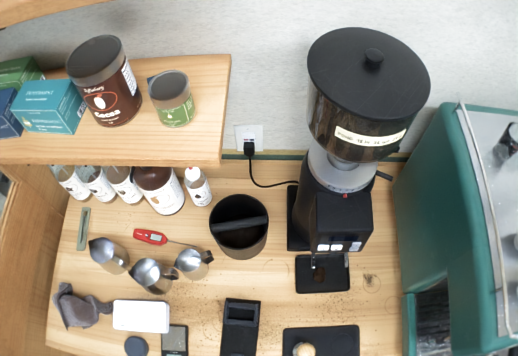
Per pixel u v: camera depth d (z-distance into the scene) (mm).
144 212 1030
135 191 979
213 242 977
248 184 1064
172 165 559
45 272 1056
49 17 556
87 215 1019
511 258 455
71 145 566
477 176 537
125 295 901
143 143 560
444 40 578
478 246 480
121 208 1038
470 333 443
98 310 827
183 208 1032
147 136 566
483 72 632
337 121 534
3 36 578
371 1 529
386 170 994
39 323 971
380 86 441
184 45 645
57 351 1051
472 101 721
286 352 810
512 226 483
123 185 919
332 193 675
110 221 1017
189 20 590
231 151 977
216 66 640
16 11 278
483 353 398
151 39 629
